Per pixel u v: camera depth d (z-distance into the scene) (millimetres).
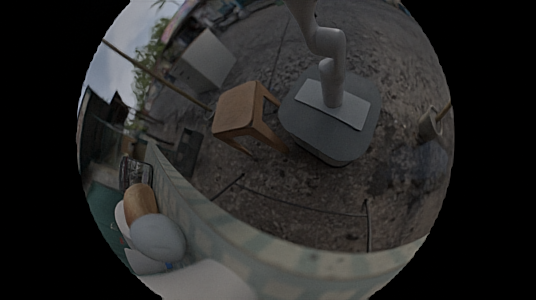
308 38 212
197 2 2354
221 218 84
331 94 369
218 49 1348
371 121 351
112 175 1086
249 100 519
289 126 531
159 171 159
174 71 1222
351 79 440
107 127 501
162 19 4609
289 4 118
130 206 63
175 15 2692
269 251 52
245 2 3657
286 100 584
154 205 114
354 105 399
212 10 3304
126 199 66
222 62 1483
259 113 537
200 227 71
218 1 3187
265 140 601
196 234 71
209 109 1097
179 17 2956
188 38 5709
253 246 56
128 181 110
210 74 1379
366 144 343
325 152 420
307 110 512
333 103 414
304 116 510
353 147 369
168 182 122
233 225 78
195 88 1778
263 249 54
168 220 71
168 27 3382
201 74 1293
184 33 5191
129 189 85
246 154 900
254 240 63
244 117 498
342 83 315
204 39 1104
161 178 144
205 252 60
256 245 57
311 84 531
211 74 1393
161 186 138
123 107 2436
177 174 156
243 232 71
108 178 825
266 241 64
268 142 624
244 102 531
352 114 395
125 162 122
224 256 52
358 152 353
